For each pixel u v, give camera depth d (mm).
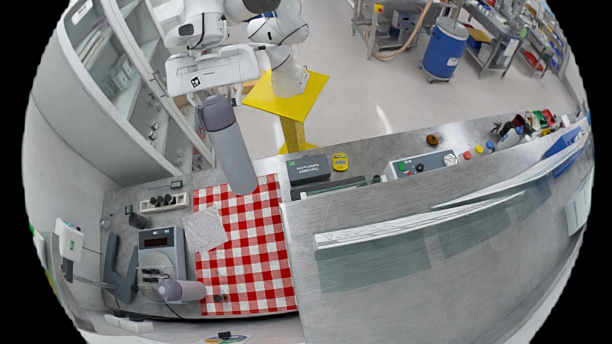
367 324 174
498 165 239
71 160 706
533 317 103
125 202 901
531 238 187
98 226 831
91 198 825
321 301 187
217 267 766
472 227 207
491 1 3755
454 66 2030
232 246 803
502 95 2241
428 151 953
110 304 652
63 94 475
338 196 235
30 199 326
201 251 792
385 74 2394
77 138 682
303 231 219
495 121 1021
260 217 853
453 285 181
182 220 851
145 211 845
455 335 154
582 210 132
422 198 228
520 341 80
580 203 142
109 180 1003
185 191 919
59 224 426
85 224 734
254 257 782
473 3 1934
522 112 1052
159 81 1088
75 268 556
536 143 251
